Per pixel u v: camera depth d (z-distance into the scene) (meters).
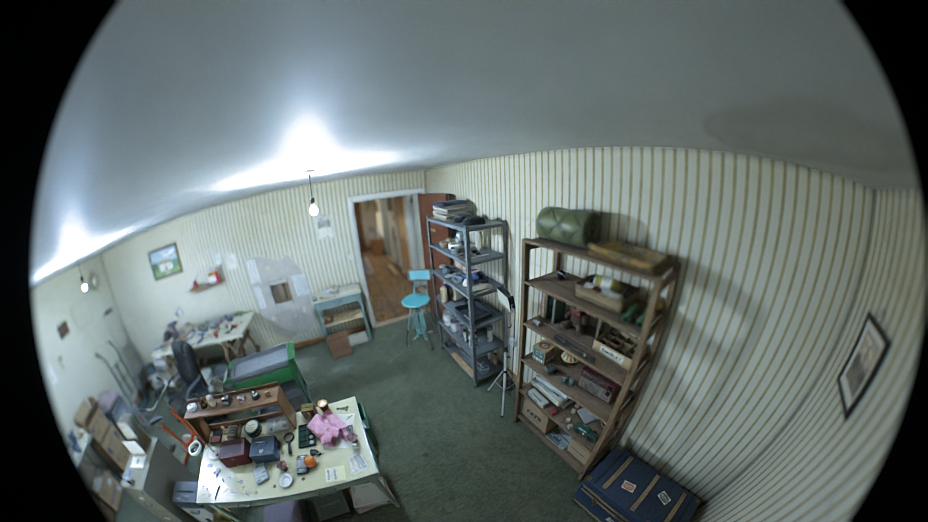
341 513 1.108
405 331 3.757
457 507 1.339
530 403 1.952
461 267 2.938
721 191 0.779
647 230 1.185
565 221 1.329
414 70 0.351
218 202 1.803
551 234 1.439
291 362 1.923
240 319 2.418
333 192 3.009
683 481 0.976
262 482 0.748
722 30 0.108
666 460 1.134
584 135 0.995
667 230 1.081
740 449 0.667
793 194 0.457
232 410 0.921
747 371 0.724
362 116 0.575
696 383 0.998
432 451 1.850
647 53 0.233
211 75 0.140
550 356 1.767
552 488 1.441
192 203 1.135
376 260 7.386
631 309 1.100
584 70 0.344
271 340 2.918
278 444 1.028
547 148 1.545
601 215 1.428
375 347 3.349
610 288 1.240
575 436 1.464
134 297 1.282
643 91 0.384
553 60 0.321
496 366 2.831
